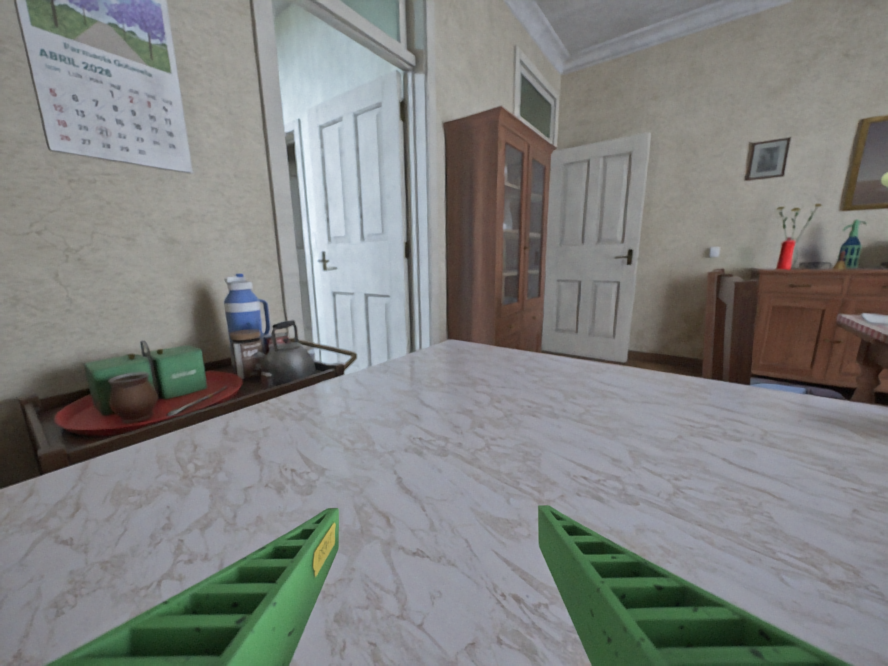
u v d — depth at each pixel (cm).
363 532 30.4
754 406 54.6
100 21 86.8
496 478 37.6
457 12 200.5
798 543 28.6
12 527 31.5
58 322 87.4
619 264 319.6
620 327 328.5
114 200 93.2
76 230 88.1
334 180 233.6
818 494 34.4
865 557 27.2
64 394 83.7
